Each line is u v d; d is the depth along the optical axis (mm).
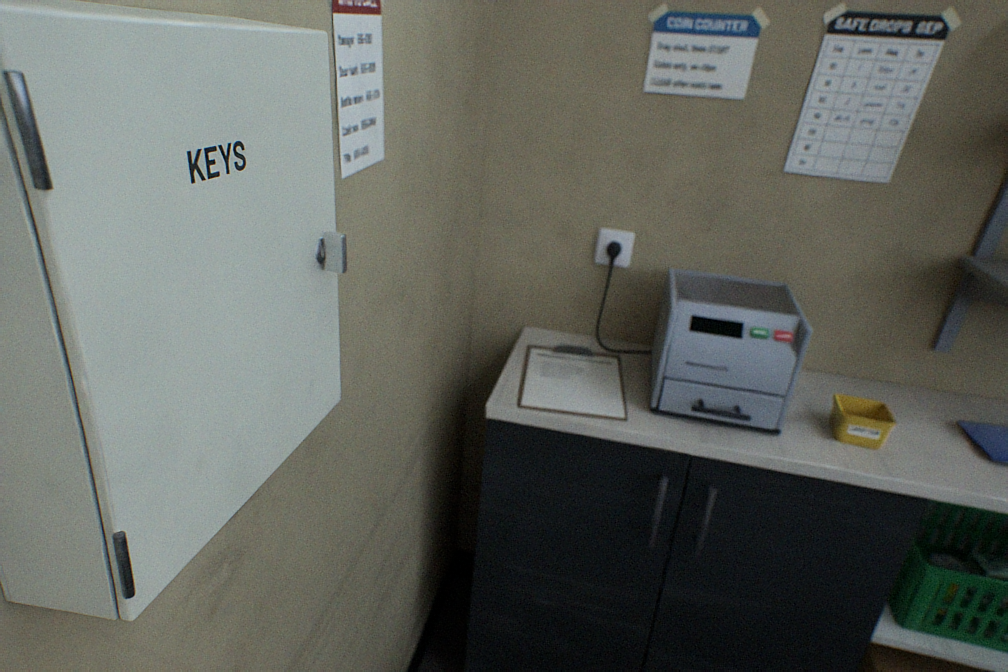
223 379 515
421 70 1100
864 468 1295
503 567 1562
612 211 1614
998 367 1599
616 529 1456
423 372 1403
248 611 820
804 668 1508
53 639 528
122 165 387
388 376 1181
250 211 515
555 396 1429
